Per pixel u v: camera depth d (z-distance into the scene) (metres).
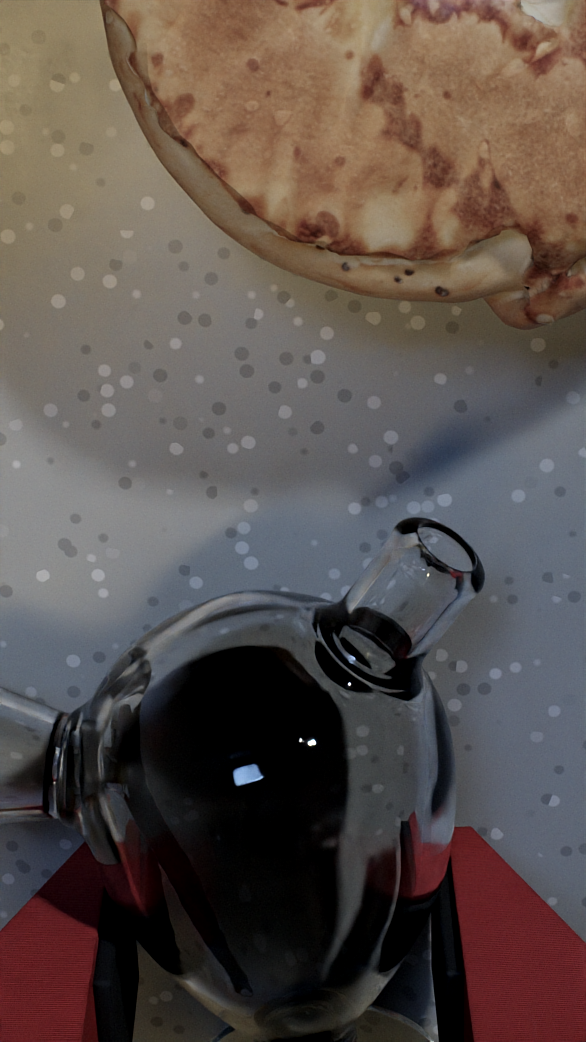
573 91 0.218
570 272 0.229
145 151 0.252
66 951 0.251
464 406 0.262
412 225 0.225
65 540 0.271
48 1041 0.234
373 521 0.268
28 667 0.278
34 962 0.249
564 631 0.272
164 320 0.260
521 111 0.219
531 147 0.220
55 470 0.268
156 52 0.219
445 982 0.248
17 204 0.255
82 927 0.256
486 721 0.277
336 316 0.258
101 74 0.249
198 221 0.255
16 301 0.260
